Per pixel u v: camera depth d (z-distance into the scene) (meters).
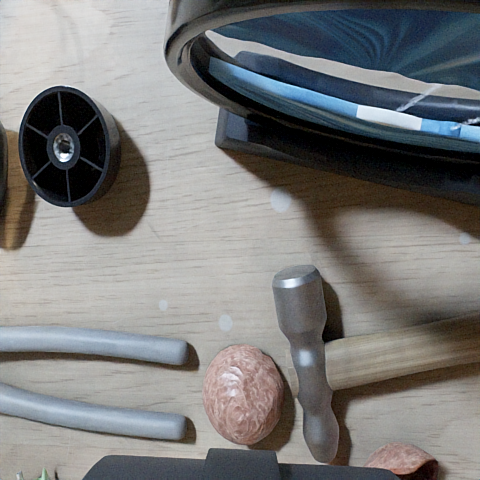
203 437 0.261
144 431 0.251
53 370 0.270
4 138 0.241
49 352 0.269
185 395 0.260
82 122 0.247
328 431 0.228
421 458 0.214
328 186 0.235
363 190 0.233
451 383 0.238
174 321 0.256
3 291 0.269
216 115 0.239
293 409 0.252
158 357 0.245
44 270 0.264
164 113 0.243
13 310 0.269
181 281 0.252
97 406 0.261
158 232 0.251
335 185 0.235
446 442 0.242
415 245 0.232
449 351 0.214
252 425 0.228
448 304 0.233
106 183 0.233
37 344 0.253
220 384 0.231
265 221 0.242
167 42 0.105
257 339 0.250
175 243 0.250
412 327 0.224
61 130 0.226
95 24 0.243
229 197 0.243
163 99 0.242
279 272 0.234
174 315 0.255
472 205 0.226
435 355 0.216
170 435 0.249
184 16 0.089
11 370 0.274
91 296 0.261
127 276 0.257
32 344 0.254
